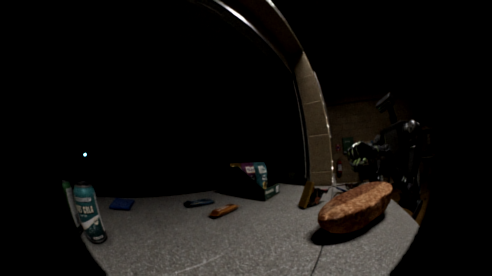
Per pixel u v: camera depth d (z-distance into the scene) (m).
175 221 0.252
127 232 0.120
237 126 1.743
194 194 0.579
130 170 1.533
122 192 1.028
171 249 0.134
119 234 0.097
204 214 0.332
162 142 2.163
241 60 1.302
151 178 1.485
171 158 2.074
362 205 0.132
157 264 0.082
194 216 0.307
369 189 0.177
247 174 0.586
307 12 2.186
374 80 1.907
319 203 0.359
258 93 1.538
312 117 0.685
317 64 3.343
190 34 0.746
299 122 1.174
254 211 0.367
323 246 0.136
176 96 1.968
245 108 1.669
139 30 0.360
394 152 0.324
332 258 0.097
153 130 2.004
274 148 1.348
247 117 1.633
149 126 1.929
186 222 0.260
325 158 0.623
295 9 2.190
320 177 0.633
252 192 0.510
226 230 0.242
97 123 0.792
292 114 1.227
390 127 0.348
